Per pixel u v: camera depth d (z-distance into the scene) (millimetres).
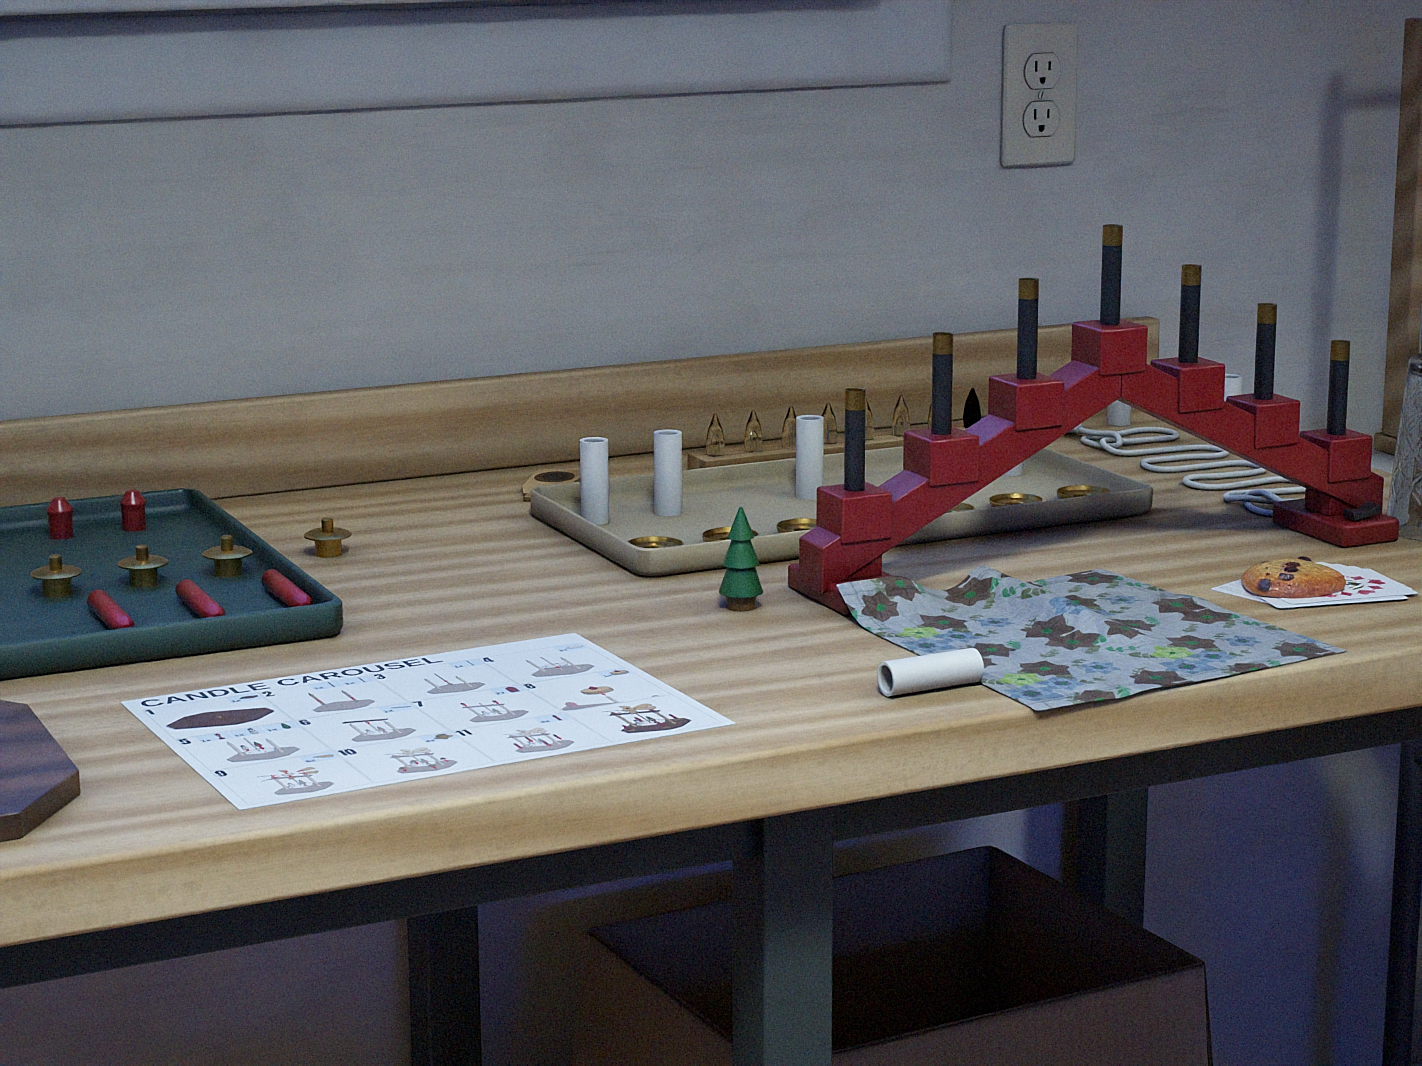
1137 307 2340
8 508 1883
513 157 2067
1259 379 1828
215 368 2003
